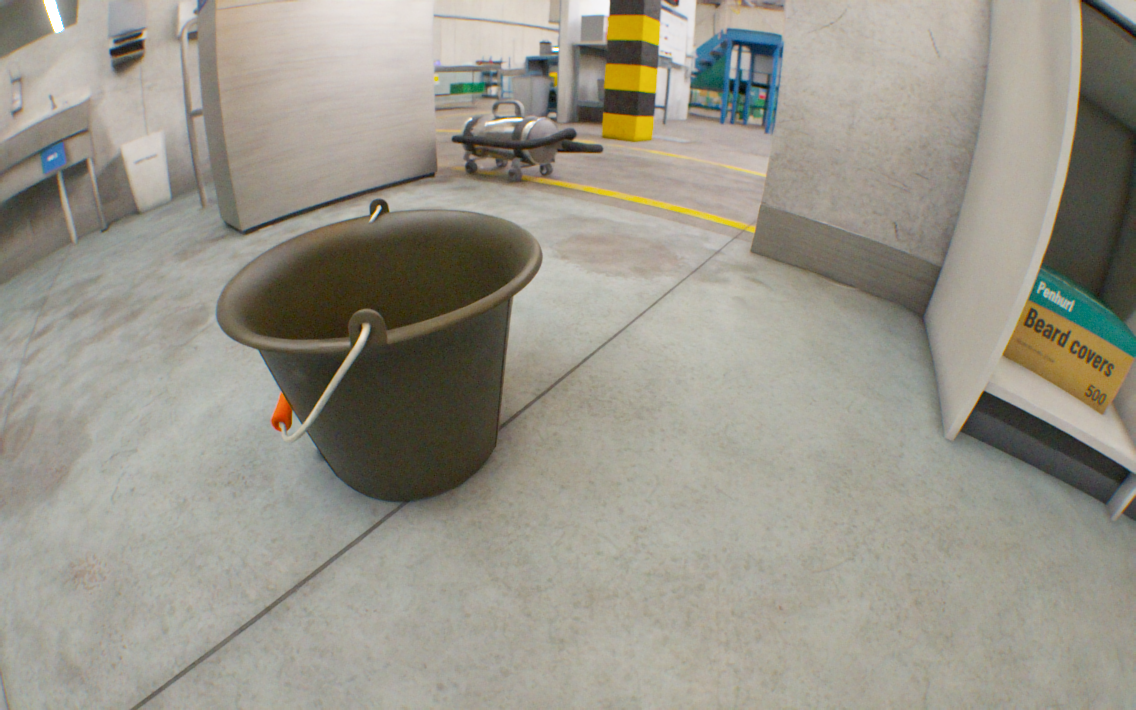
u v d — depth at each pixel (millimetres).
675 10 5174
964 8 477
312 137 1273
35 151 971
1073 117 220
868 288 961
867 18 650
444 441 400
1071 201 482
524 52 14544
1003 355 516
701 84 8163
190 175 2255
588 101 4200
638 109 2953
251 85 1001
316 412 281
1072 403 399
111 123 1557
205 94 1027
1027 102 338
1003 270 437
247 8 844
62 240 1528
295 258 443
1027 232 362
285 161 1228
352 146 1421
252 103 1035
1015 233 404
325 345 264
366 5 1170
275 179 1225
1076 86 195
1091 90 290
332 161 1380
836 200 923
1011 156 422
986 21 455
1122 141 301
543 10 14203
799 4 729
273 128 1138
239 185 1123
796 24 763
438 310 564
